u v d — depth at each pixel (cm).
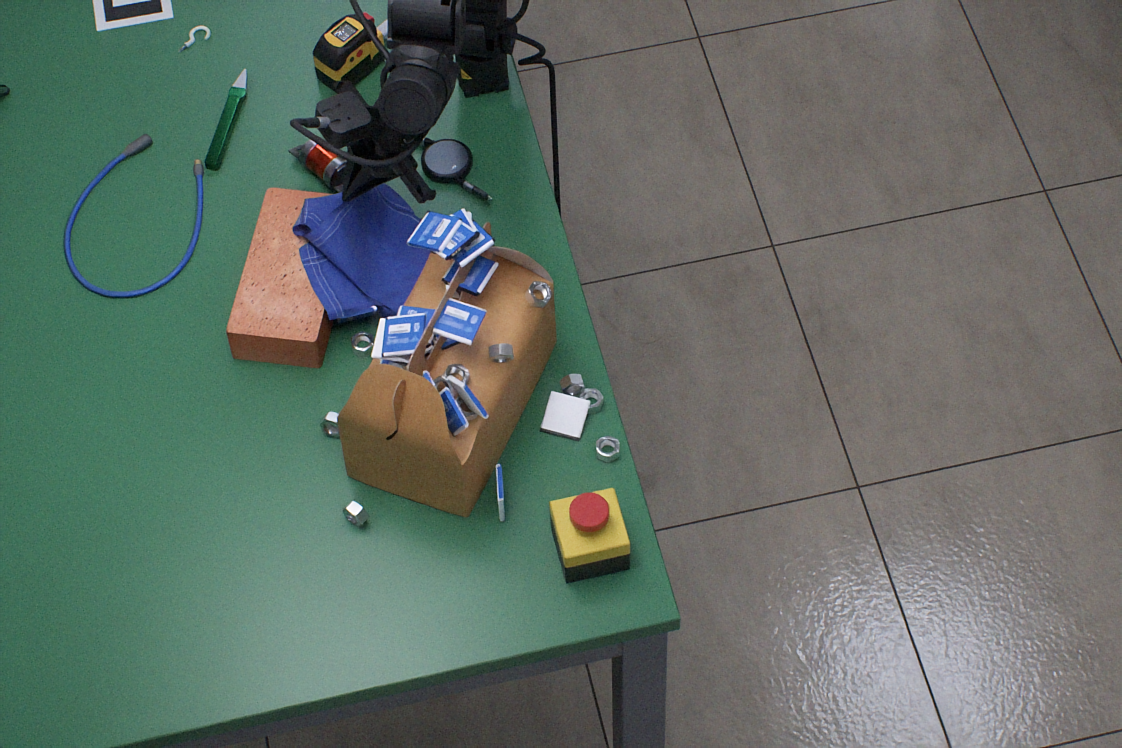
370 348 239.1
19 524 228.9
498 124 257.7
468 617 221.6
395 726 299.5
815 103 359.7
